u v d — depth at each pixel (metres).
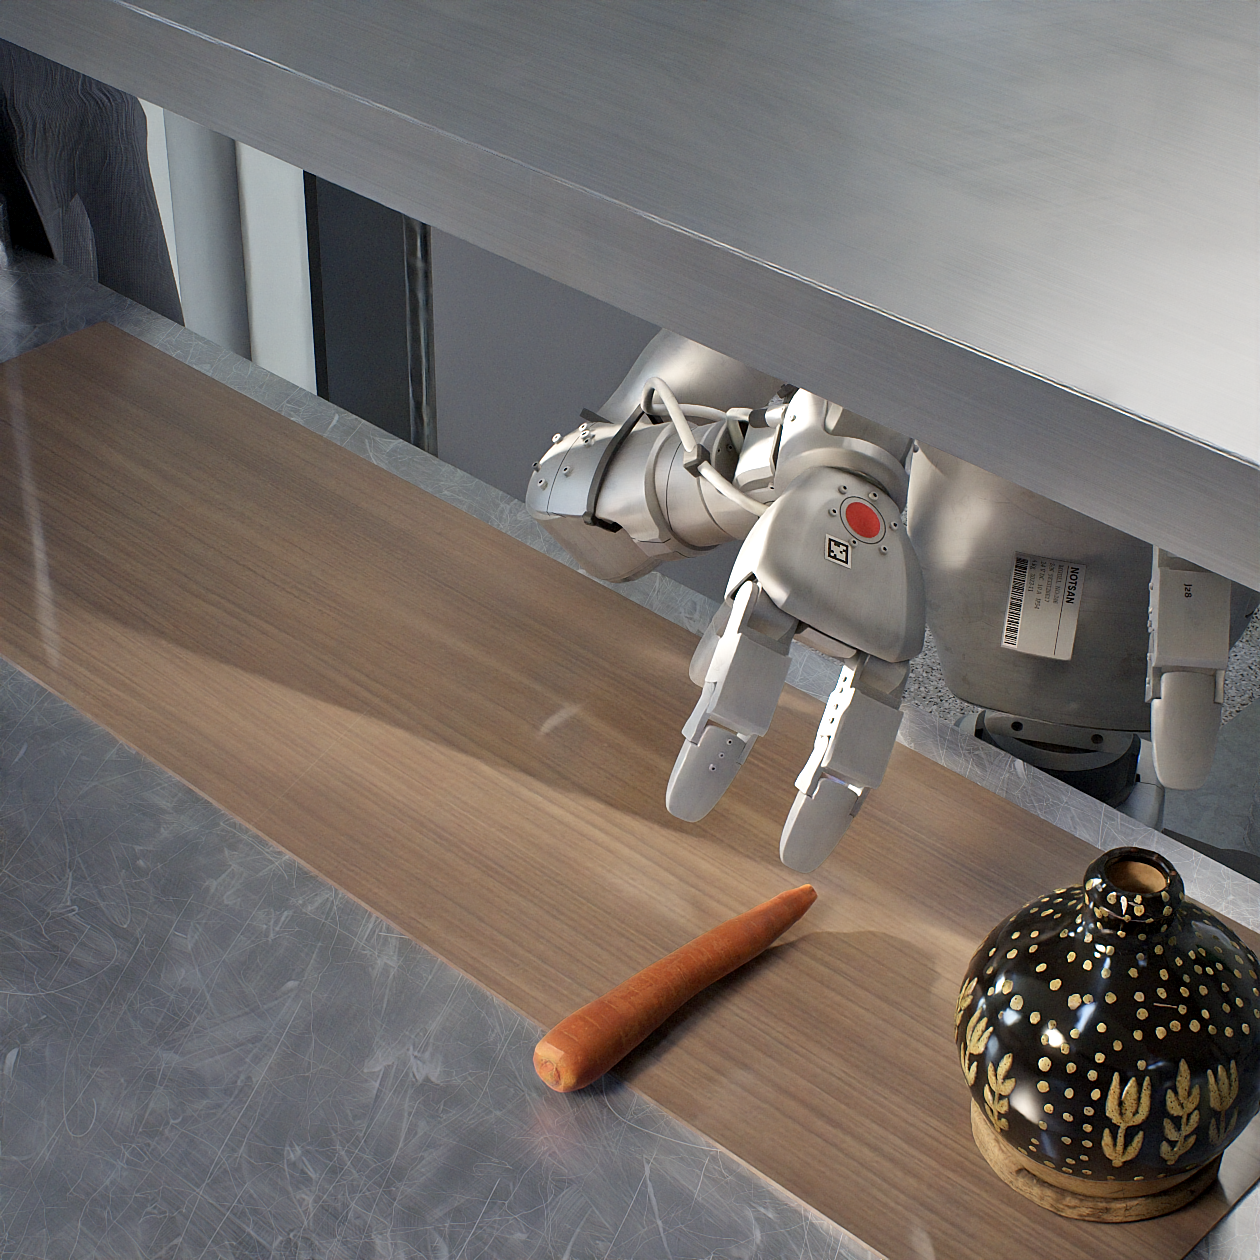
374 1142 0.998
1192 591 0.870
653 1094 1.019
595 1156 0.994
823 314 0.726
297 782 1.190
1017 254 0.740
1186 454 0.654
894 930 1.107
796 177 0.785
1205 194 0.780
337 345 2.304
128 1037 1.046
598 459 1.203
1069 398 0.674
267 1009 1.062
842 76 0.858
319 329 2.116
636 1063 1.034
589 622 1.309
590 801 1.181
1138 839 1.168
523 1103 1.018
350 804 1.176
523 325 2.236
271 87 0.868
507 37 0.884
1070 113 0.833
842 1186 0.978
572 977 1.078
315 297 2.098
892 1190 0.977
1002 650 1.306
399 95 0.836
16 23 0.967
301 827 1.161
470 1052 1.042
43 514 1.391
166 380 1.524
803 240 0.746
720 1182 0.983
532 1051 1.043
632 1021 1.025
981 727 1.404
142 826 1.164
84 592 1.325
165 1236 0.954
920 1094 1.021
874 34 0.892
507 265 2.189
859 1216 0.965
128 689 1.251
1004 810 1.181
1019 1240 0.956
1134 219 0.763
